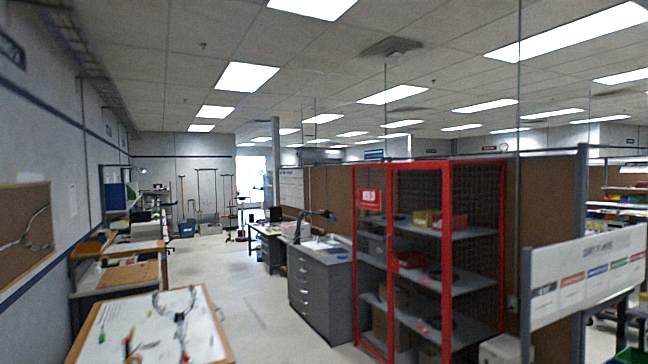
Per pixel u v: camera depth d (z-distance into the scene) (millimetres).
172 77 3900
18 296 1610
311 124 8185
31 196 1799
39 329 1850
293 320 3757
